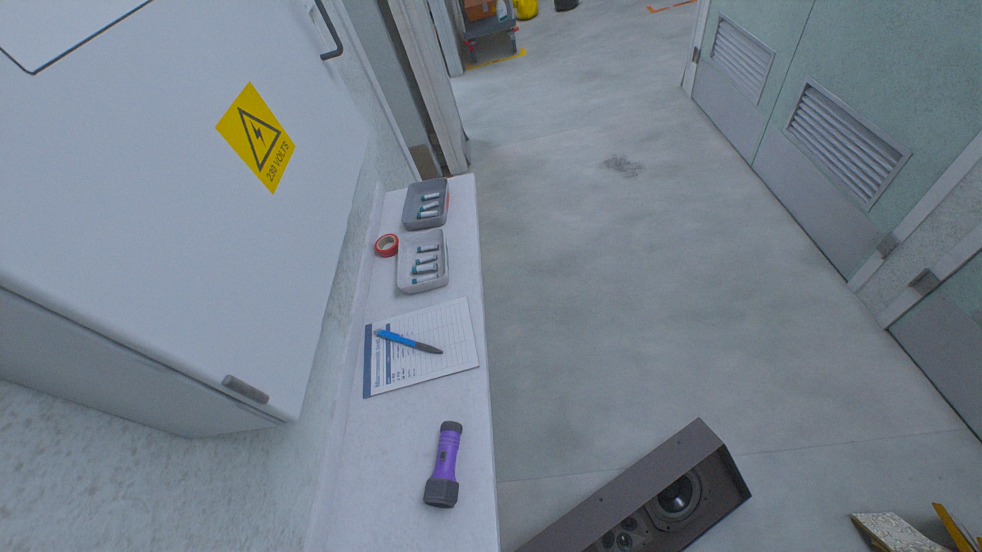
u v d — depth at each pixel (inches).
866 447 44.95
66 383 9.39
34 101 7.17
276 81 15.05
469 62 137.91
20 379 9.08
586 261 71.07
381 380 23.49
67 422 10.15
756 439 47.92
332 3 32.92
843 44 50.41
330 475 20.12
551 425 54.51
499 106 113.64
